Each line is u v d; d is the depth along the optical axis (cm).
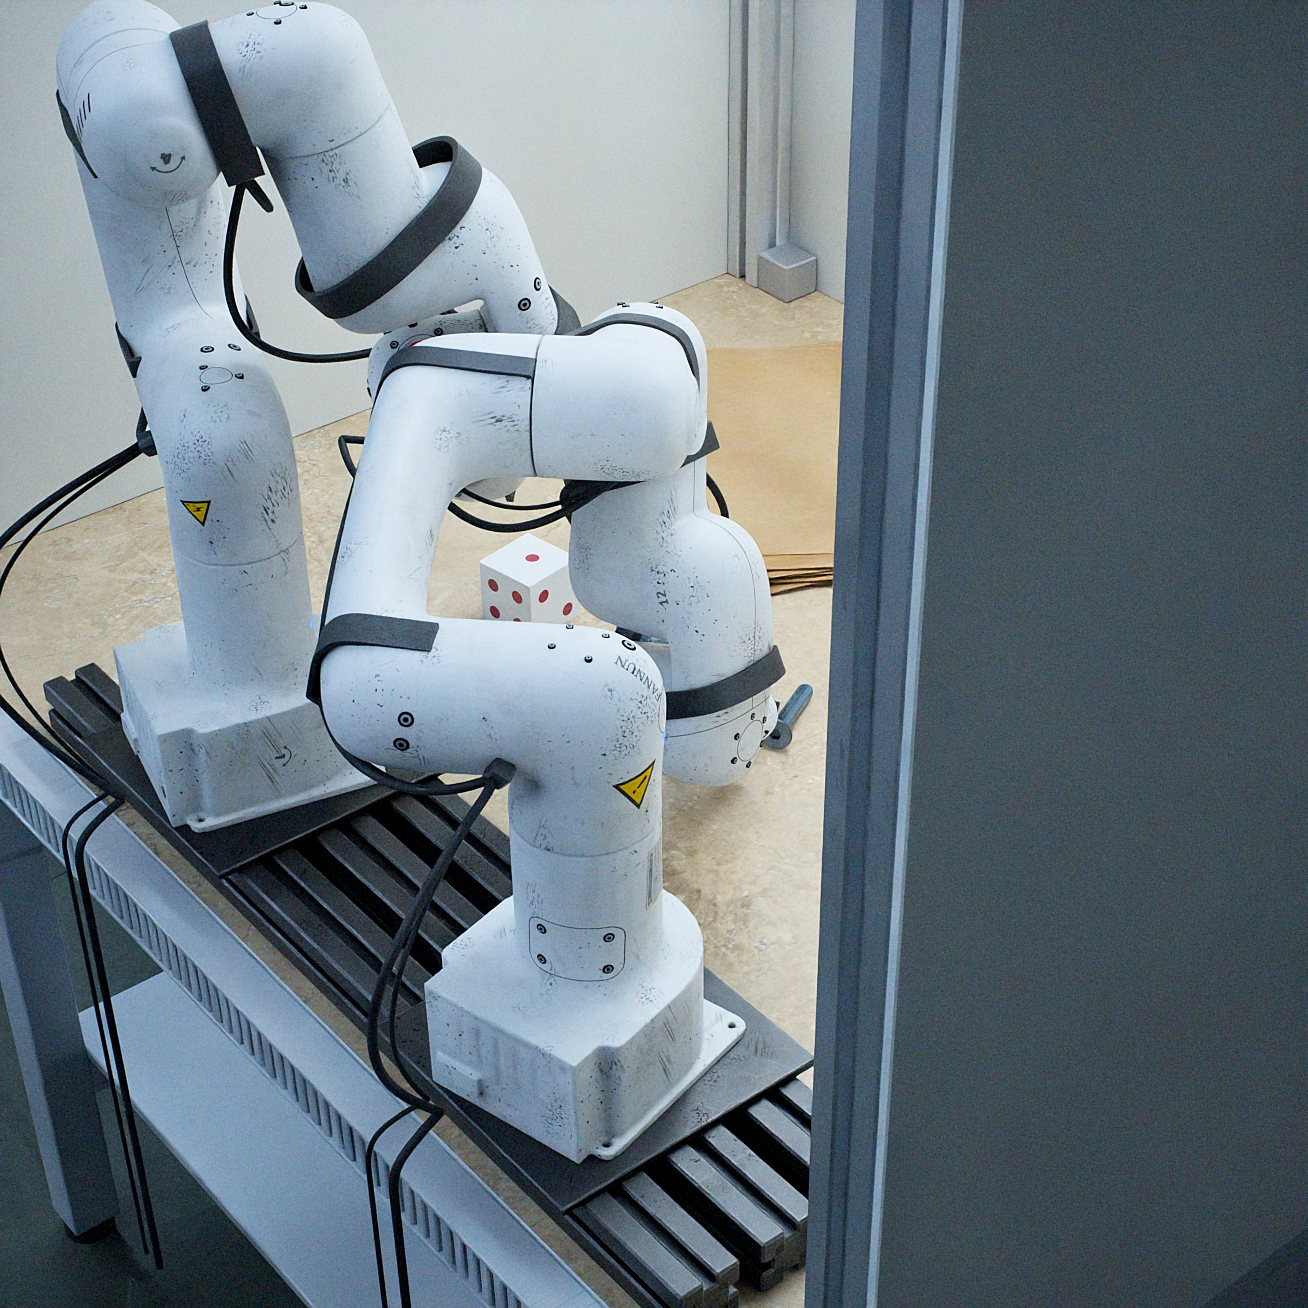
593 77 205.0
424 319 148.1
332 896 150.7
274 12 133.0
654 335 136.7
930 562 83.7
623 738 122.1
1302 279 89.9
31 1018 207.4
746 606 145.1
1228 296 87.4
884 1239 104.4
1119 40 77.0
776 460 196.4
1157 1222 121.4
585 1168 131.8
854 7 204.2
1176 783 101.7
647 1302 128.8
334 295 140.7
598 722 121.4
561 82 203.1
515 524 144.3
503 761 122.6
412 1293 191.2
